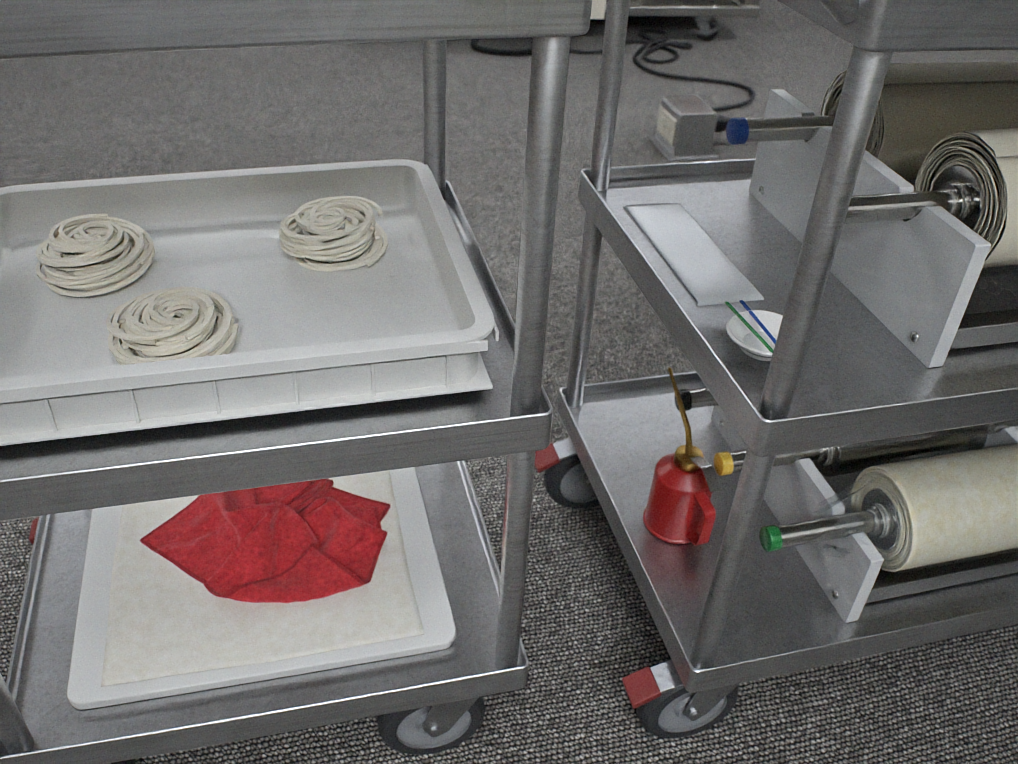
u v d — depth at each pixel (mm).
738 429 794
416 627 988
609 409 1326
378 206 933
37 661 946
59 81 2798
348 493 1142
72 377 676
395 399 762
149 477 686
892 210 830
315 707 907
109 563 1041
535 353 714
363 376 749
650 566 1091
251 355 708
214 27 508
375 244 938
